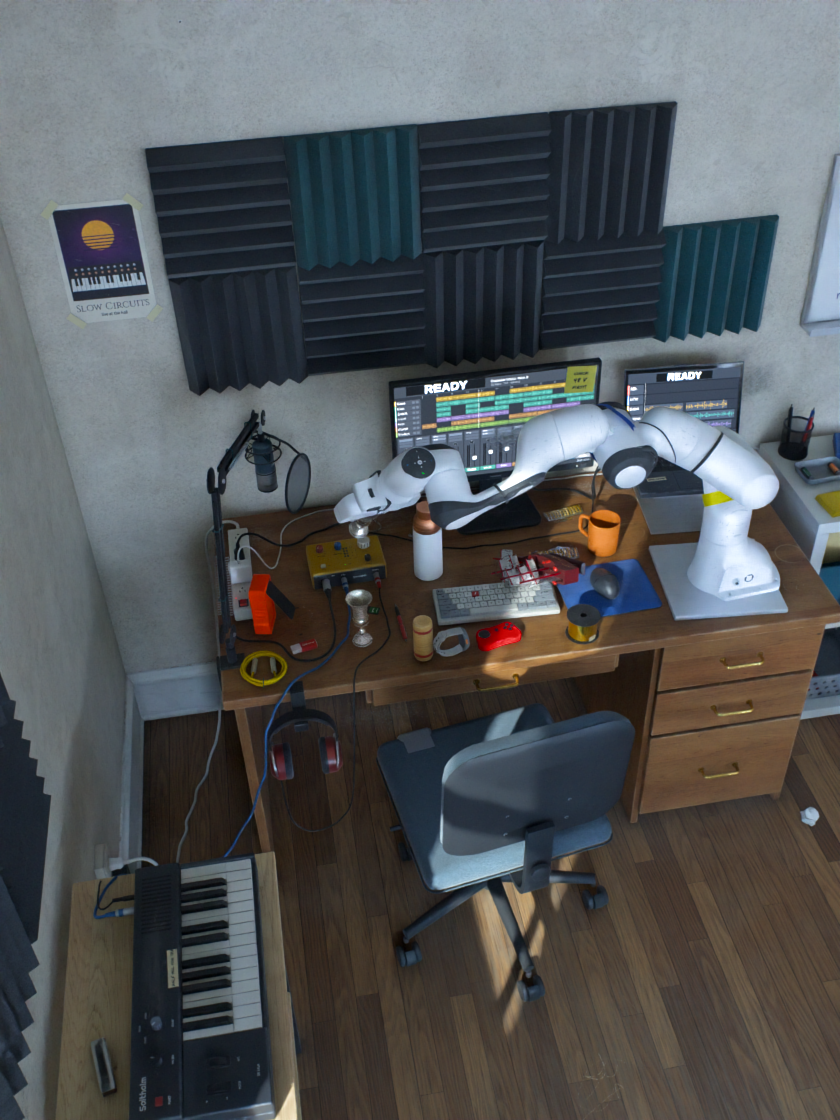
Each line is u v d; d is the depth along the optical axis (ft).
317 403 9.753
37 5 7.498
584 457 9.947
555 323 9.519
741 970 9.360
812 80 8.698
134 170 8.270
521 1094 8.633
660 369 9.835
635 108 8.555
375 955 9.568
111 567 10.479
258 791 8.703
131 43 7.737
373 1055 8.903
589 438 7.917
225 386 9.400
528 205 8.867
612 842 10.370
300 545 9.919
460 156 8.481
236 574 9.287
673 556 9.578
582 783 7.770
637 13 8.171
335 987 9.356
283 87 8.082
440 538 9.303
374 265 8.943
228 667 8.752
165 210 8.336
